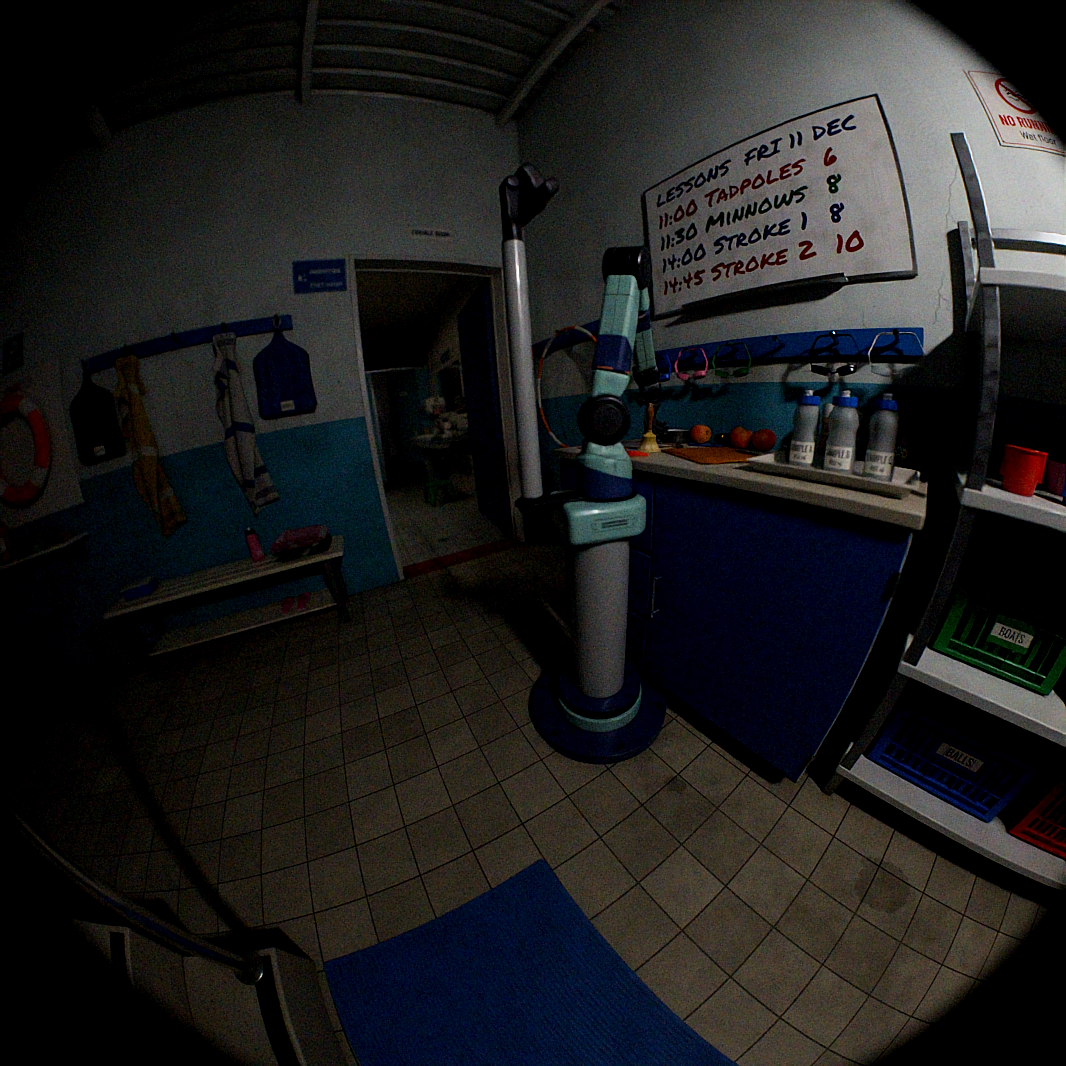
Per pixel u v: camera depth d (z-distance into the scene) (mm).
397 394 5124
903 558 413
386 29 625
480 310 2251
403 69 940
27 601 670
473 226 1733
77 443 810
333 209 1287
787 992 231
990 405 293
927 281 493
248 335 1279
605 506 748
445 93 1209
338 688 1185
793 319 852
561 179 1472
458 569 2236
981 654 386
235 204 985
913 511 385
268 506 1561
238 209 1006
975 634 400
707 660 849
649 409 1010
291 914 399
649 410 1010
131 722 771
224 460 1371
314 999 214
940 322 505
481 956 397
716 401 1188
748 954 339
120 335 859
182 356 1106
